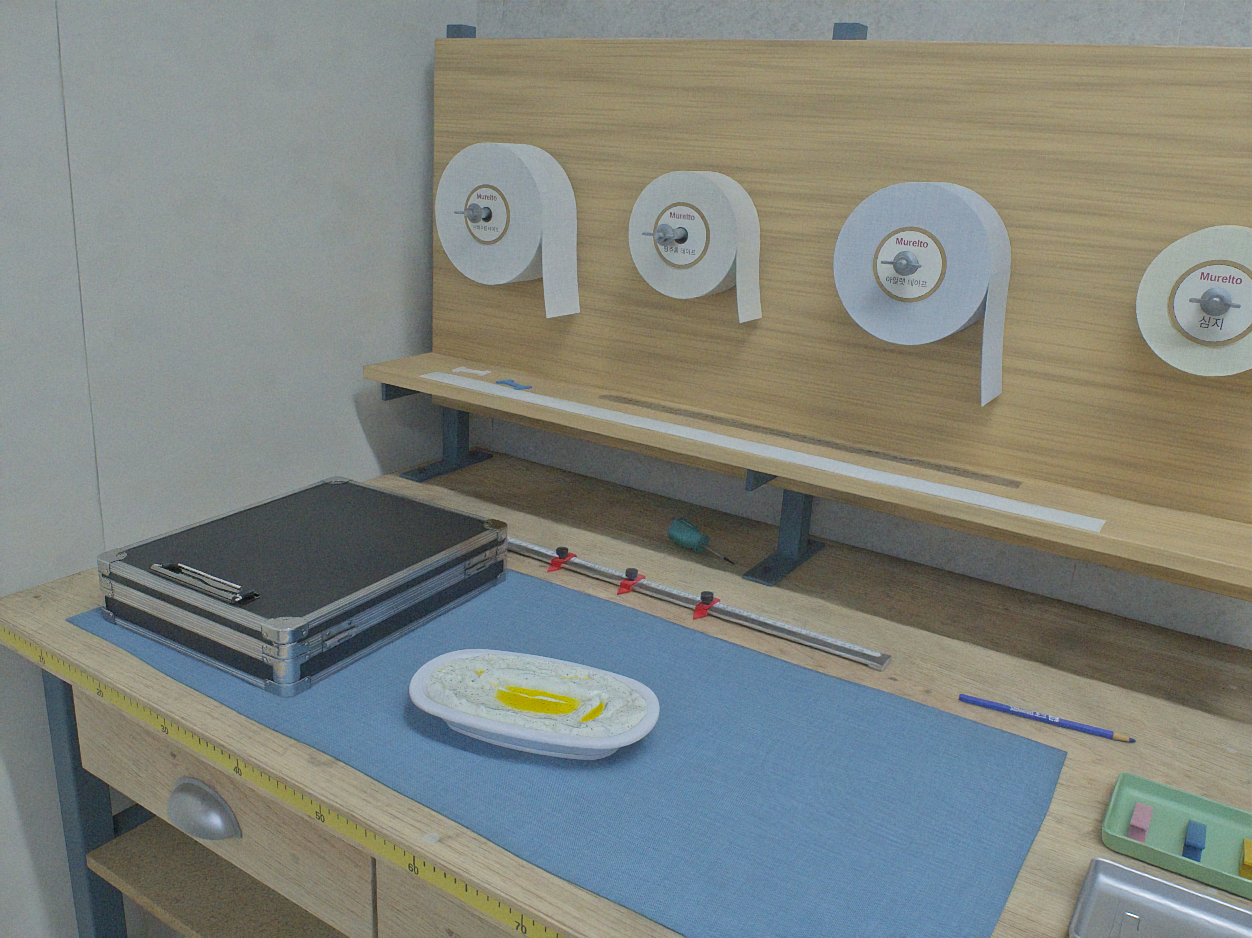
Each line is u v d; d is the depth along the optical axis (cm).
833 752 90.0
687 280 120.7
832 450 116.3
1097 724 97.1
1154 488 104.5
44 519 113.1
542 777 84.0
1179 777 89.2
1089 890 73.3
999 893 73.5
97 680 95.2
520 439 167.0
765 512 145.6
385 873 84.9
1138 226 100.0
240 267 127.9
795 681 101.6
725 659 105.1
